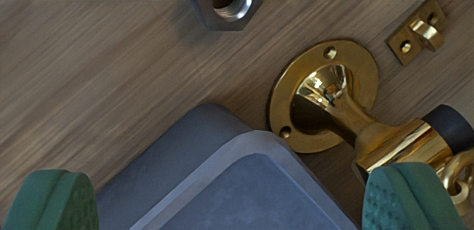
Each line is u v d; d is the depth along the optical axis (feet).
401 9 1.049
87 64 0.845
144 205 0.847
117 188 0.929
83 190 0.343
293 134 1.080
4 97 0.818
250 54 0.959
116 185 0.937
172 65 0.907
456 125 0.845
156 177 0.877
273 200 1.153
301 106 1.029
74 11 0.797
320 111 1.011
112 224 0.867
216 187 1.068
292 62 0.993
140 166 0.929
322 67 1.022
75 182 0.332
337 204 0.954
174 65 0.908
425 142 0.835
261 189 1.122
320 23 0.987
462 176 1.412
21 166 0.885
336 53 1.022
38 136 0.872
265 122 1.050
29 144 0.872
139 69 0.886
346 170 1.215
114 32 0.837
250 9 0.853
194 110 0.944
